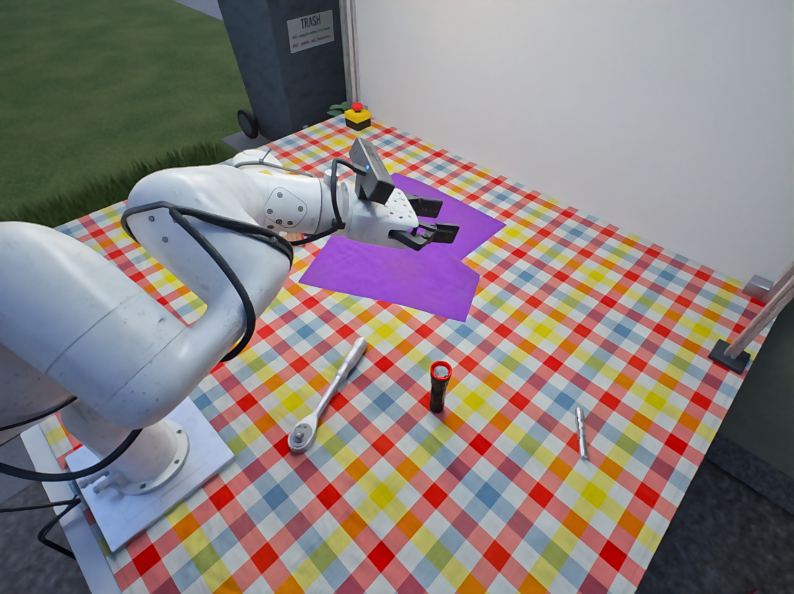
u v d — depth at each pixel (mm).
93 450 621
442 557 652
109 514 680
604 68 1031
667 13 899
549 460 755
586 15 1002
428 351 914
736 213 994
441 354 909
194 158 2796
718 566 1283
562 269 1092
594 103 1086
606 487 724
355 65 1587
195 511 696
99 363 295
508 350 917
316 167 1427
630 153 1087
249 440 777
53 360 291
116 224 1210
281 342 929
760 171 925
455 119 1413
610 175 1151
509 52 1172
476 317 980
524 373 877
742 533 1344
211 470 727
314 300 1014
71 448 767
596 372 880
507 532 676
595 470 743
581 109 1116
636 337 943
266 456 757
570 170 1222
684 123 975
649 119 1019
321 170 1414
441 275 1064
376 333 947
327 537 670
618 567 645
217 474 736
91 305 295
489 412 817
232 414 812
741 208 983
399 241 604
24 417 419
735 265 1052
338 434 786
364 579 633
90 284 300
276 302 1009
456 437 783
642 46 957
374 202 601
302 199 552
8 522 1358
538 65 1136
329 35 2594
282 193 542
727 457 1444
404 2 1324
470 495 714
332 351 913
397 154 1489
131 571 640
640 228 1167
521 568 643
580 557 654
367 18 1456
